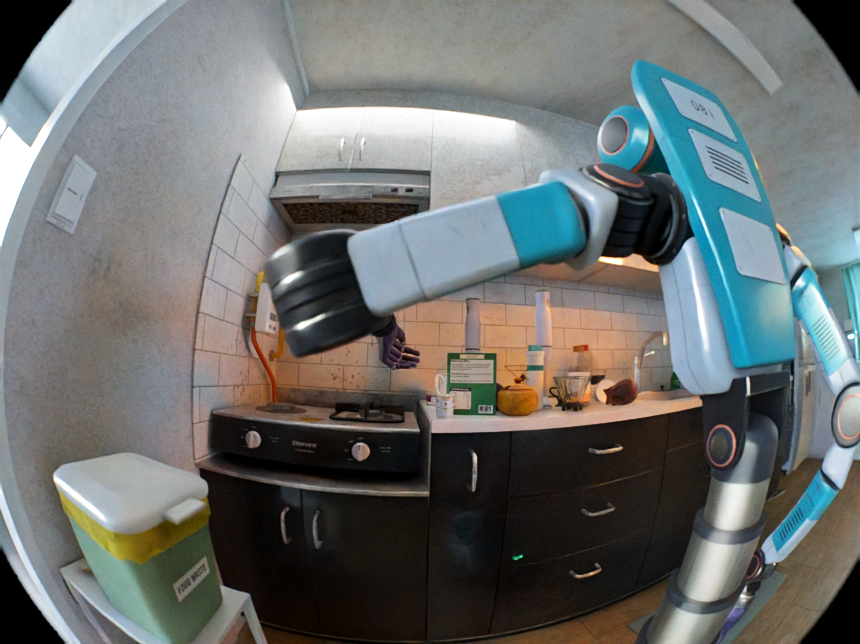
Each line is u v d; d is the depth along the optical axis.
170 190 0.473
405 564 0.629
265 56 0.666
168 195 0.471
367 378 1.253
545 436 0.720
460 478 0.683
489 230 0.252
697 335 0.258
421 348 1.296
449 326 1.323
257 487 0.623
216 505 0.595
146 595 0.113
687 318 0.276
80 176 0.196
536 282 1.399
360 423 0.783
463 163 1.106
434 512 0.662
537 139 1.176
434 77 1.104
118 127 0.248
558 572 0.656
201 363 0.668
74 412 0.231
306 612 0.562
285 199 1.030
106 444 0.300
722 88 0.659
